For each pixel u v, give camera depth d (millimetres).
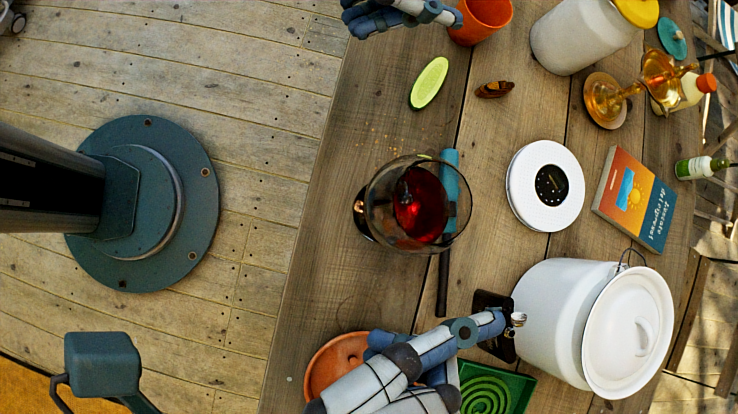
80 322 1240
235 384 1315
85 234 1113
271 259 1350
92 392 119
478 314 231
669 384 1594
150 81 1307
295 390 611
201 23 1338
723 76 1741
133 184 1142
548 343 529
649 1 465
